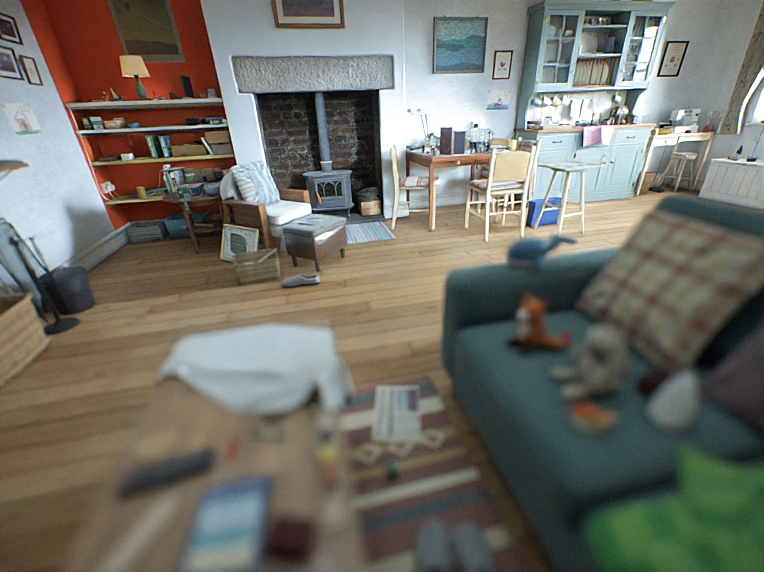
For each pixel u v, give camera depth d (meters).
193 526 0.644
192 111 3.482
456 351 1.216
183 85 3.254
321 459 0.701
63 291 2.213
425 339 1.895
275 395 0.940
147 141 3.280
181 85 3.372
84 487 1.196
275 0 2.974
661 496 0.681
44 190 2.631
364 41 3.268
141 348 1.923
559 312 1.335
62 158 2.876
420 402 1.480
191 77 3.363
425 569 0.877
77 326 2.160
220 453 0.799
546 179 4.168
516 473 0.954
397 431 1.341
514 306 1.263
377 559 0.965
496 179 3.025
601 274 1.215
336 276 2.680
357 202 4.371
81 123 3.193
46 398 1.597
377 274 2.684
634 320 1.043
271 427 0.860
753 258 0.867
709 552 0.558
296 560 0.592
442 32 3.657
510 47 3.894
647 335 1.007
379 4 3.171
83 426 1.439
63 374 1.747
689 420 0.788
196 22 3.196
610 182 4.392
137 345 1.950
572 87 3.990
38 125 2.661
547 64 3.775
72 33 3.041
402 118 3.639
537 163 4.048
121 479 0.728
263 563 0.598
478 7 3.655
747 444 0.777
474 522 1.042
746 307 0.928
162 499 0.707
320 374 0.931
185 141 3.580
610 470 0.724
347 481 0.726
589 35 3.982
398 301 2.287
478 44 3.784
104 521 0.672
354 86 3.431
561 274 1.263
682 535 0.599
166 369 1.062
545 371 0.988
